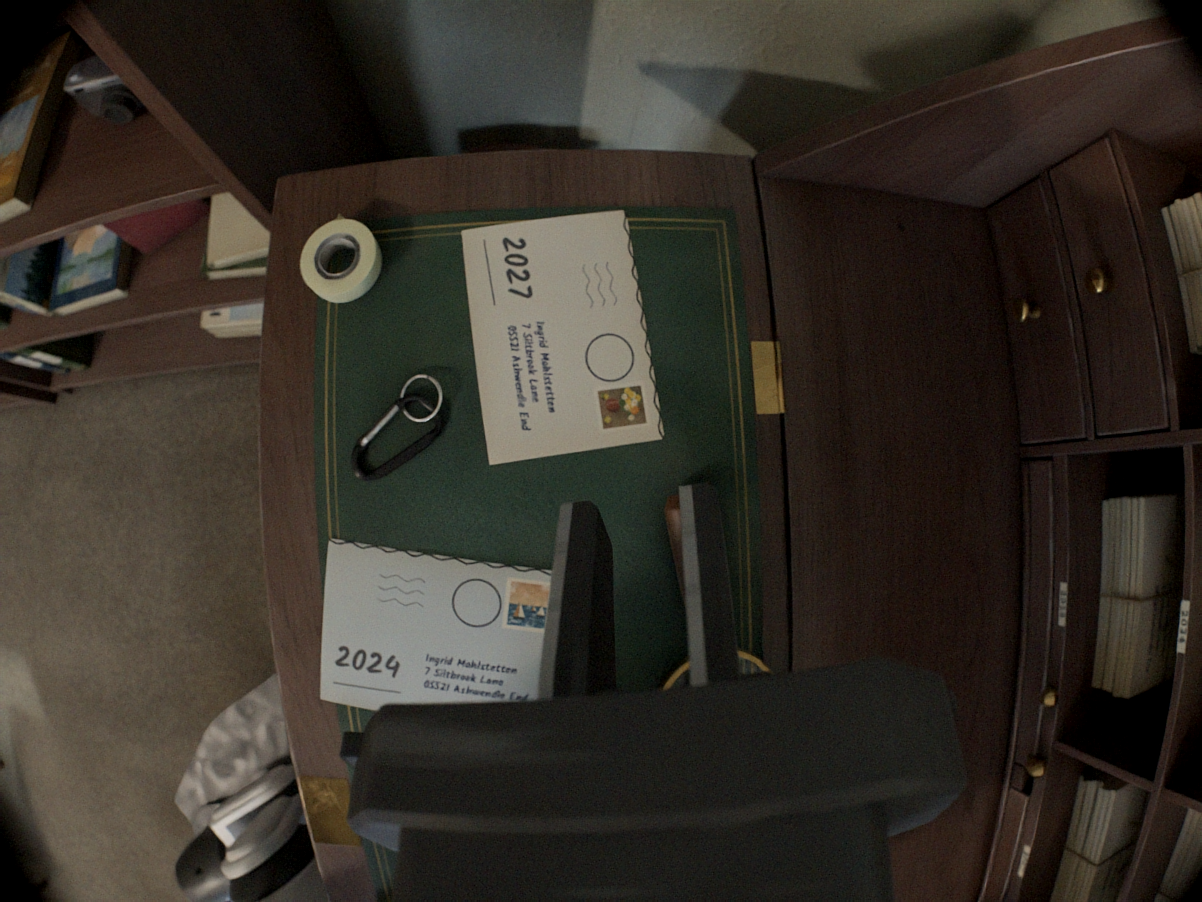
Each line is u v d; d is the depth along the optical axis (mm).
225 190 429
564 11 628
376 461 400
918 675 99
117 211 405
